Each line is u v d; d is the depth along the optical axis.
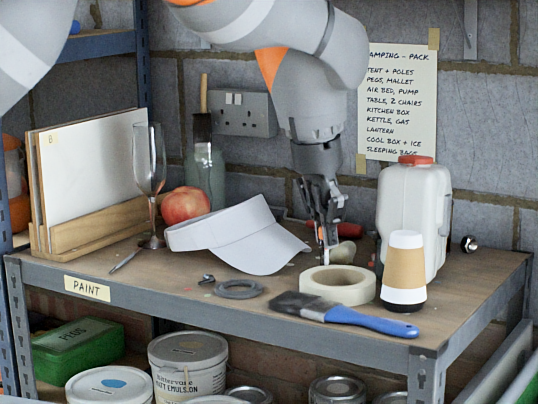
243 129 1.658
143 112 1.619
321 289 1.233
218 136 1.740
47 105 1.991
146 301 1.340
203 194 1.598
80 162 1.499
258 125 1.637
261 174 1.706
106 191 1.566
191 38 1.713
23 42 0.881
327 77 1.173
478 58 1.397
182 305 1.300
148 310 1.343
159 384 1.747
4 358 1.587
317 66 1.168
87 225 1.517
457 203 1.490
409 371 1.105
